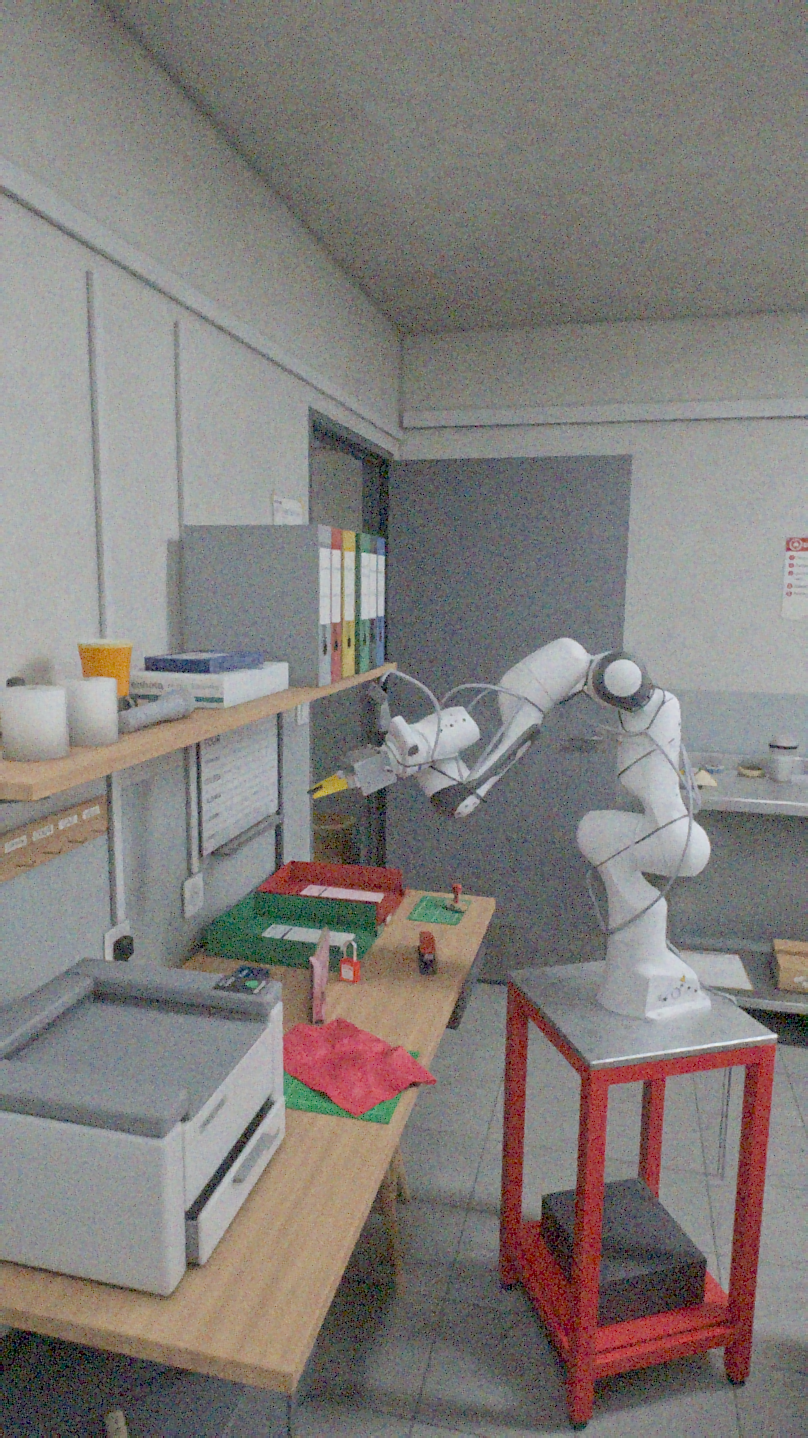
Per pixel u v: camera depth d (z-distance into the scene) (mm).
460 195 2239
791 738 3189
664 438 3299
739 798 2941
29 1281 1064
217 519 2017
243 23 1559
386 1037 1645
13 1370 1332
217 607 1803
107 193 1547
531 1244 1968
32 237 1363
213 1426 1248
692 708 3412
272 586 1768
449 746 1683
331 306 2686
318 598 1749
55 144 1405
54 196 1381
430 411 3462
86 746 1122
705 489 3289
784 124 1877
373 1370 1821
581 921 3449
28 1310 1023
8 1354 1438
